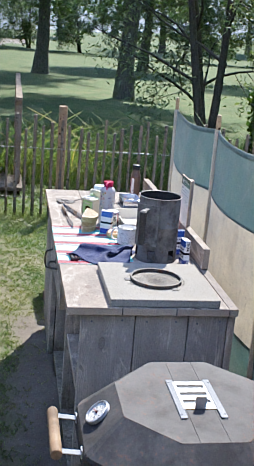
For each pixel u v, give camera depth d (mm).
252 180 3047
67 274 2631
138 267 2687
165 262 2845
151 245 2782
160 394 1670
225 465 1465
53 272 3504
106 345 2407
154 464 1466
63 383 3035
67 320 2951
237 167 3244
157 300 2372
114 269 2640
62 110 6434
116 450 1515
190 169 4065
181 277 2573
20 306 4460
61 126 6476
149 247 2822
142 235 2721
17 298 4605
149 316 2401
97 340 2396
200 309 2403
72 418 1704
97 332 2387
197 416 1586
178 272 2669
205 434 1515
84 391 2446
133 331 2409
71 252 2878
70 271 2667
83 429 1628
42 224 6357
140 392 1671
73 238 3091
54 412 1688
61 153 6520
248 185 3093
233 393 1705
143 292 2427
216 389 1718
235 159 3284
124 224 3099
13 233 6042
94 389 2450
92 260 2799
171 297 2402
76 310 2327
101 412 1619
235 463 1471
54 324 3699
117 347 2416
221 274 3367
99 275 2650
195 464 1455
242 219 3123
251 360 3054
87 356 2408
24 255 5469
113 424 1561
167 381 1728
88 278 2608
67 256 2836
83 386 2439
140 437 1514
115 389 1678
